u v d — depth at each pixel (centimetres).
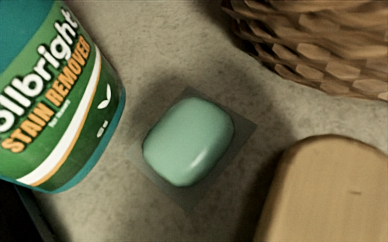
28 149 10.4
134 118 15.7
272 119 13.7
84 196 13.7
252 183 12.3
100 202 13.4
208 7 19.6
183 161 11.4
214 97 15.2
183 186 11.5
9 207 12.8
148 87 16.7
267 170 12.4
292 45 11.4
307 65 12.6
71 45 11.2
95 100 13.0
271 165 12.5
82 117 12.4
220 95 15.2
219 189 12.4
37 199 14.2
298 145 8.8
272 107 14.1
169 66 17.3
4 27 8.5
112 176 14.0
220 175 12.8
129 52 18.9
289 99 14.1
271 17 10.8
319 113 13.3
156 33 19.4
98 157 14.2
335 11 8.2
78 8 23.5
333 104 13.4
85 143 13.0
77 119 12.1
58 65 10.6
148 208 12.7
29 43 9.3
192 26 18.9
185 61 17.2
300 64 12.7
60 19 10.6
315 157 8.3
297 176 8.2
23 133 9.9
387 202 7.3
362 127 12.5
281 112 13.8
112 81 14.5
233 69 16.0
